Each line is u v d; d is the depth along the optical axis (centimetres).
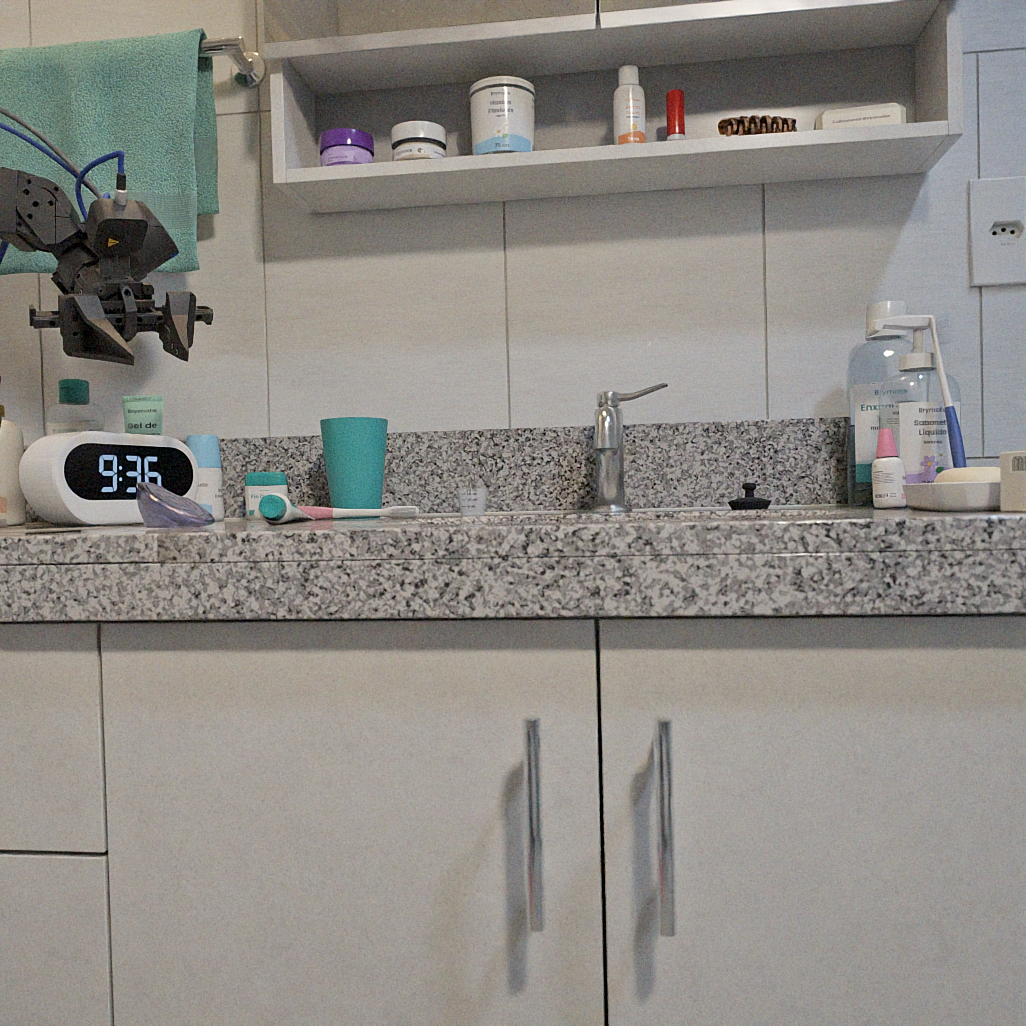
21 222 91.7
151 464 98.0
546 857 63.5
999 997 59.8
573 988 63.5
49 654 67.9
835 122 96.8
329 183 102.7
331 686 65.2
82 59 107.9
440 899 64.5
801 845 61.2
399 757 64.7
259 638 65.8
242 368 115.5
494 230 110.9
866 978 60.9
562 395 110.4
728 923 62.0
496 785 63.8
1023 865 59.5
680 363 108.5
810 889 61.2
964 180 103.9
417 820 64.6
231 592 63.7
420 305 112.3
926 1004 60.4
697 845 62.1
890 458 82.9
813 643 60.8
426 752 64.4
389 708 64.7
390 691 64.6
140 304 90.8
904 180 104.7
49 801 68.2
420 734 64.4
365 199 108.5
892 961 60.7
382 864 65.0
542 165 98.8
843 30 99.8
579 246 109.7
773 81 105.3
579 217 109.6
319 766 65.5
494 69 106.8
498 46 101.4
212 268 115.7
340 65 104.9
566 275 109.9
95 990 68.1
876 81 103.8
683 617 62.2
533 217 110.3
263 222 114.9
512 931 63.9
